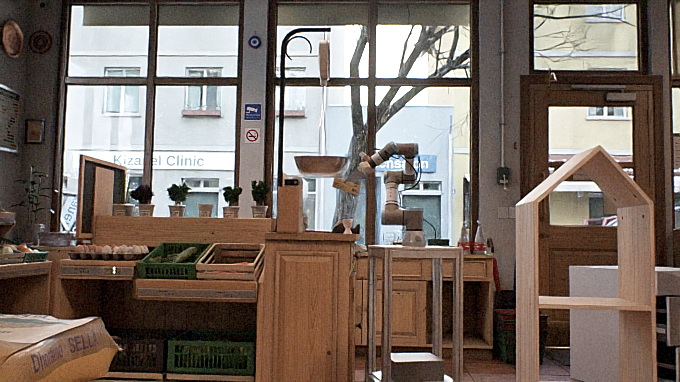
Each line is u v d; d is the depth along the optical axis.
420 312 4.510
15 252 4.268
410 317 4.510
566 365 4.314
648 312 2.111
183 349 2.837
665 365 3.328
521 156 5.112
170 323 3.191
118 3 5.501
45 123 5.365
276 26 5.424
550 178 2.347
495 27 5.217
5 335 0.971
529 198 2.291
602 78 5.129
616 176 2.183
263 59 5.304
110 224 3.125
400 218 3.253
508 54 5.194
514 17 5.215
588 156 2.142
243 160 5.247
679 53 5.146
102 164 3.258
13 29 5.206
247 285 2.712
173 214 3.237
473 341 4.666
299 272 2.724
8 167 5.172
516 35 5.202
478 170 5.208
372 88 5.308
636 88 5.117
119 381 2.839
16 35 5.252
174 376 2.827
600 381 3.719
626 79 5.118
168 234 3.106
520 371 2.310
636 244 2.217
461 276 3.146
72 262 2.771
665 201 5.035
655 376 2.073
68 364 1.056
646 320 2.126
